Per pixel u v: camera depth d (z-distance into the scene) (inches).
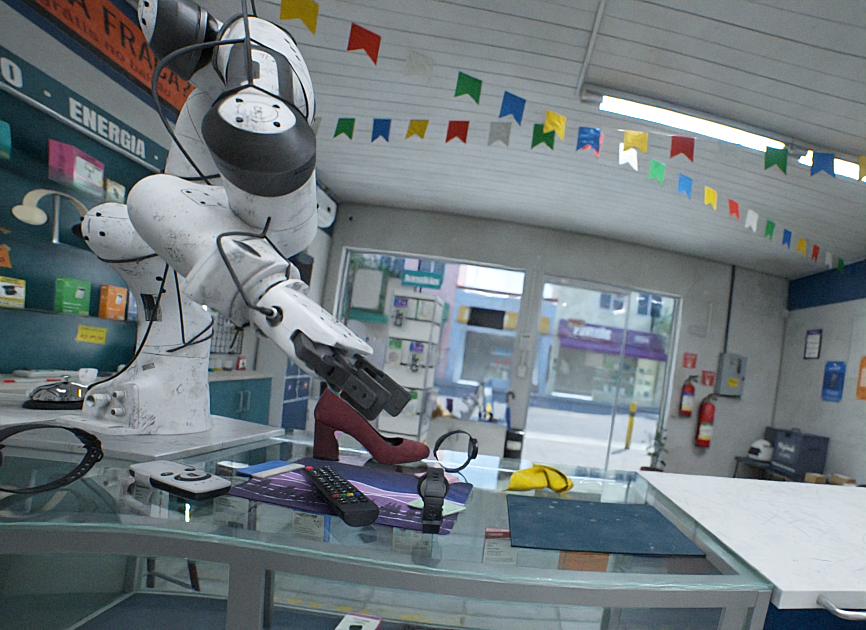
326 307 165.68
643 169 109.98
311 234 18.62
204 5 68.17
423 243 168.39
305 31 69.78
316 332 14.12
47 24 61.59
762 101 72.73
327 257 163.42
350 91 86.61
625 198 131.84
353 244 165.44
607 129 92.79
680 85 72.81
